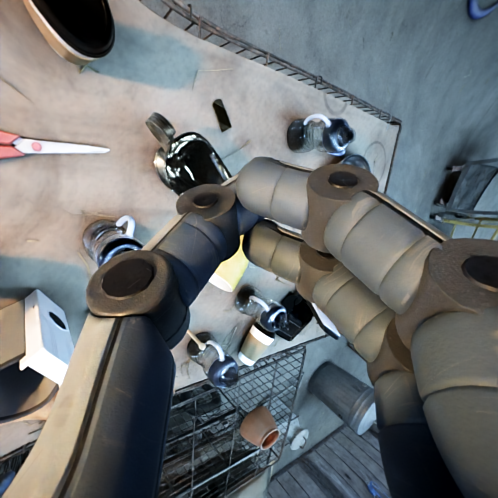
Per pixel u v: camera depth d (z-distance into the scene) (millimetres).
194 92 453
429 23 1958
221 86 475
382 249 52
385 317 65
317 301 80
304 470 3188
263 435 885
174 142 398
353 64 1697
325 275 77
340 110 660
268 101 539
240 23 1219
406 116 2231
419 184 2775
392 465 51
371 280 55
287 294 784
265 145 570
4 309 391
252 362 713
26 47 333
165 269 64
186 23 1098
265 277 707
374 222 54
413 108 2248
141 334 55
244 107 514
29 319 350
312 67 1525
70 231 419
